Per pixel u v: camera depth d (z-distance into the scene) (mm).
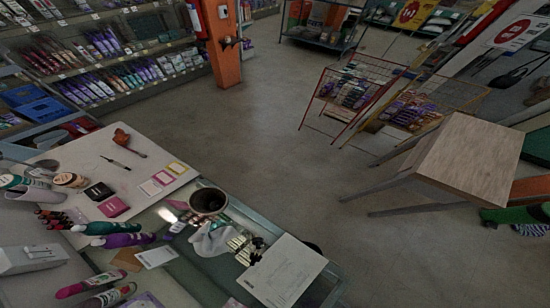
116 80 1828
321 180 1535
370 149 1738
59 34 1488
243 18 2257
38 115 1122
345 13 2752
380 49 2961
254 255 365
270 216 1353
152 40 1776
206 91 2241
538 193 1176
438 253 1222
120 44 1710
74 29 1521
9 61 868
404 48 2993
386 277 1139
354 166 1622
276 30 3356
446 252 1226
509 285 1123
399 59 2774
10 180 395
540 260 1205
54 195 429
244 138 1800
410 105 1172
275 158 1663
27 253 285
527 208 1128
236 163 1625
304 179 1539
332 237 1272
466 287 1114
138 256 307
